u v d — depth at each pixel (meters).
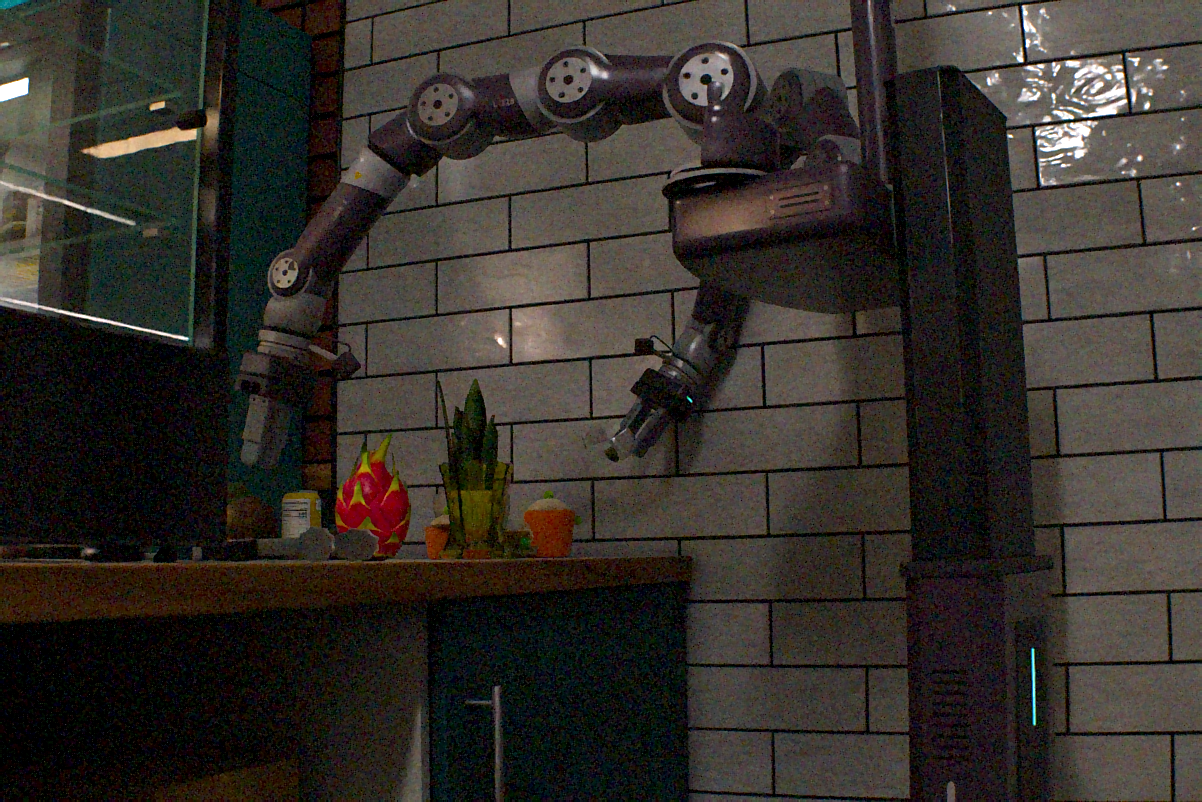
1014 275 1.437
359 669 1.353
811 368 2.002
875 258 1.378
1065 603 1.795
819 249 1.335
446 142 1.460
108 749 1.338
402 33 2.414
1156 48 1.830
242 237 2.231
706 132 1.325
